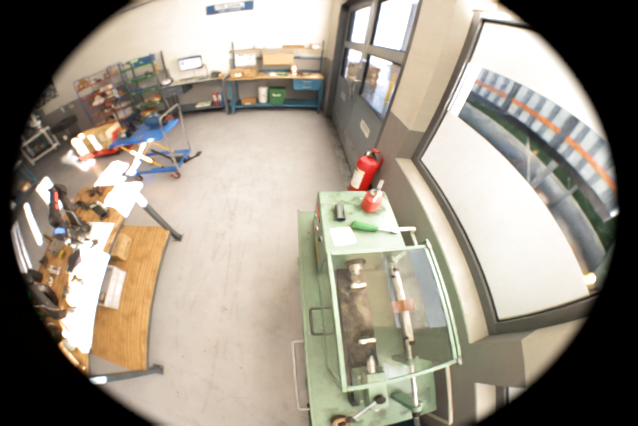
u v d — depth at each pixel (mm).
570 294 240
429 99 797
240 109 3861
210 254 1709
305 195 2279
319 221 811
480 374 358
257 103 3696
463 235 746
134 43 2037
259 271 1653
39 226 1465
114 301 1019
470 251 692
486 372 340
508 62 368
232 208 2084
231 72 2876
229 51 2664
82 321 480
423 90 776
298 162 2670
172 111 3423
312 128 3357
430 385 507
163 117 1630
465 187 756
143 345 893
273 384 1009
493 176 595
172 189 2205
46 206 1734
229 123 3387
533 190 424
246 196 2209
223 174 2430
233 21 2267
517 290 443
